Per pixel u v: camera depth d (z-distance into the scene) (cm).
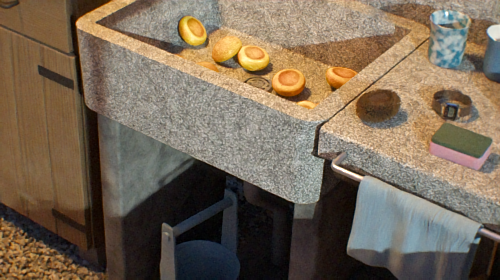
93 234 254.4
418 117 180.6
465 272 167.2
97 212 252.4
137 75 200.2
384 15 213.9
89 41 204.3
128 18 215.9
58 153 243.2
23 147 251.6
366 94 178.9
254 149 189.8
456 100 185.7
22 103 243.0
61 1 216.4
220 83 188.0
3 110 249.6
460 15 196.2
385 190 167.0
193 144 199.9
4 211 280.8
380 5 215.8
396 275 173.2
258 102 183.1
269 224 280.0
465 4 202.8
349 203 204.5
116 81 205.2
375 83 190.2
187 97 194.2
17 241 269.0
